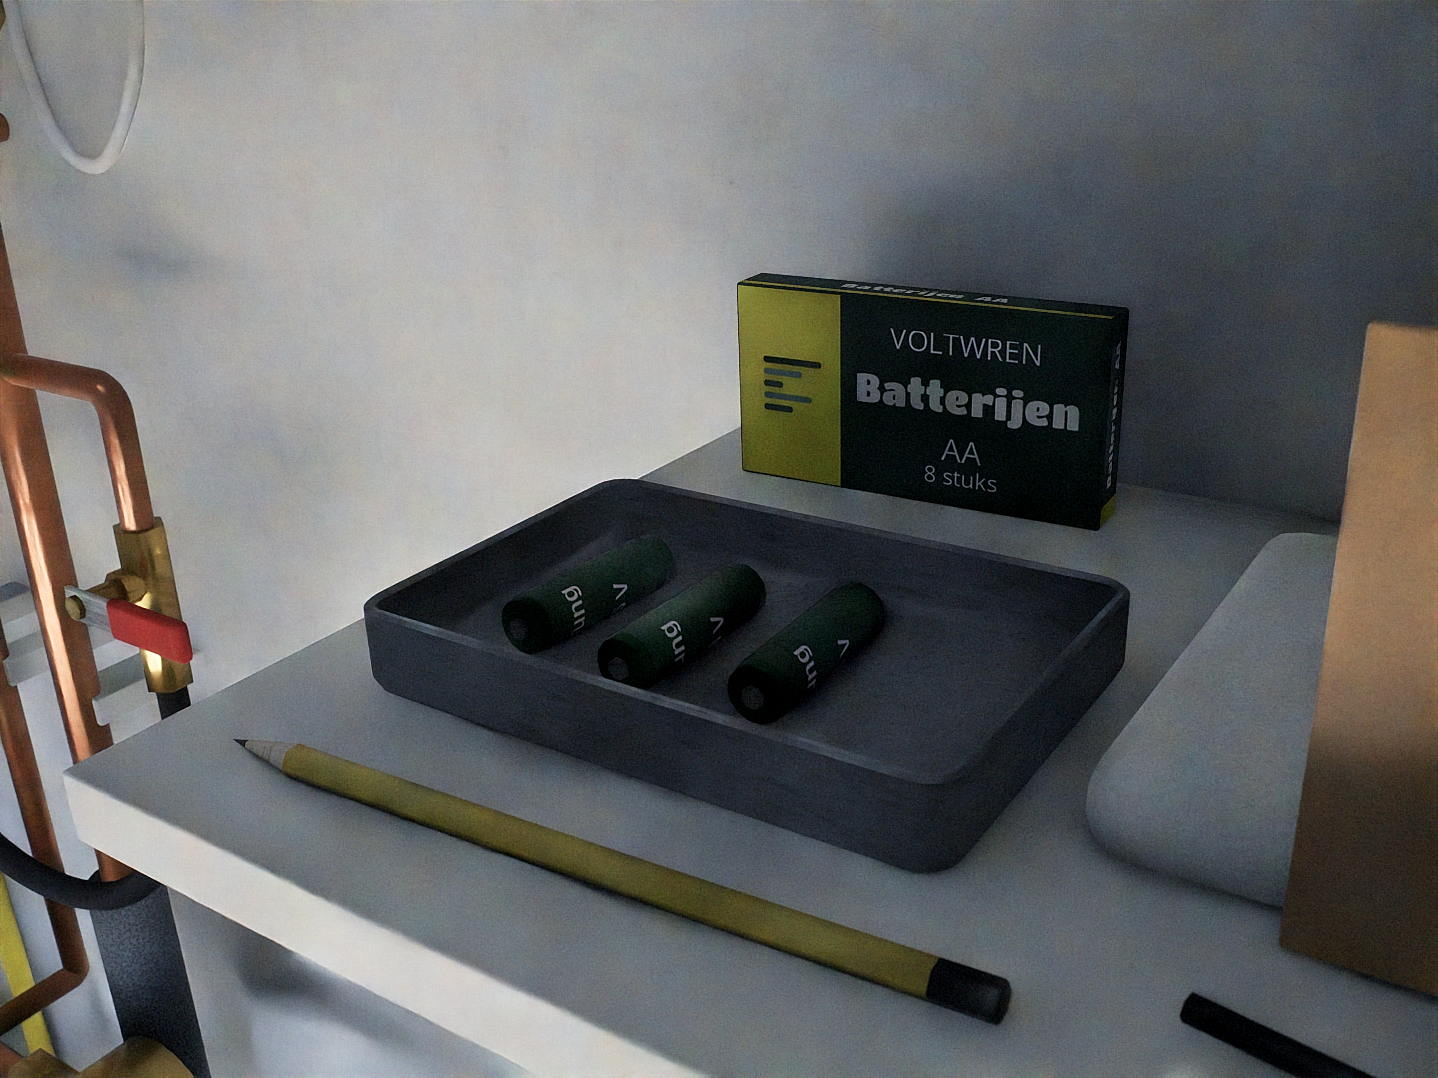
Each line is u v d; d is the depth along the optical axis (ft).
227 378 2.247
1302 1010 0.733
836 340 1.410
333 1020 2.749
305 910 0.869
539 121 1.728
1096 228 1.390
